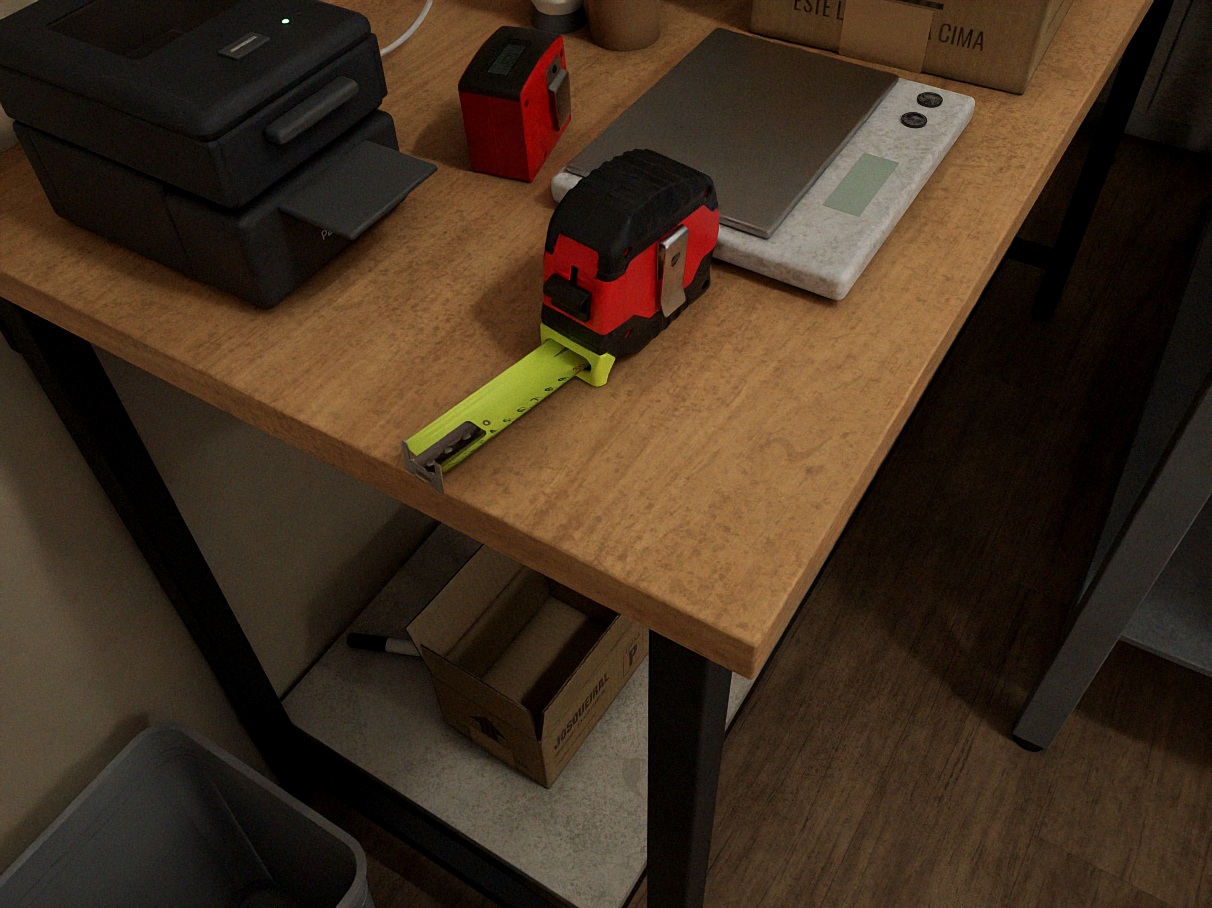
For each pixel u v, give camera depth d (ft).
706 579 1.527
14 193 2.212
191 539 3.114
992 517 5.181
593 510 1.616
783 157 2.056
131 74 1.728
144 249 2.007
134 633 3.289
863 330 1.861
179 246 1.924
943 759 4.373
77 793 3.349
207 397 1.909
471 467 1.680
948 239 2.021
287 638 4.027
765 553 1.554
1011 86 2.336
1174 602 3.940
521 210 2.121
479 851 4.179
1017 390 5.737
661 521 1.598
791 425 1.719
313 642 4.196
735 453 1.683
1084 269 6.380
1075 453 5.433
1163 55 6.669
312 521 3.872
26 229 2.129
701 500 1.622
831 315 1.889
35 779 3.165
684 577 1.530
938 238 2.024
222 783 3.412
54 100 1.818
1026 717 4.238
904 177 2.034
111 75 1.728
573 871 3.630
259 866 3.951
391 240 2.070
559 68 2.152
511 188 2.172
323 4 1.868
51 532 2.856
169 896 3.644
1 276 2.063
